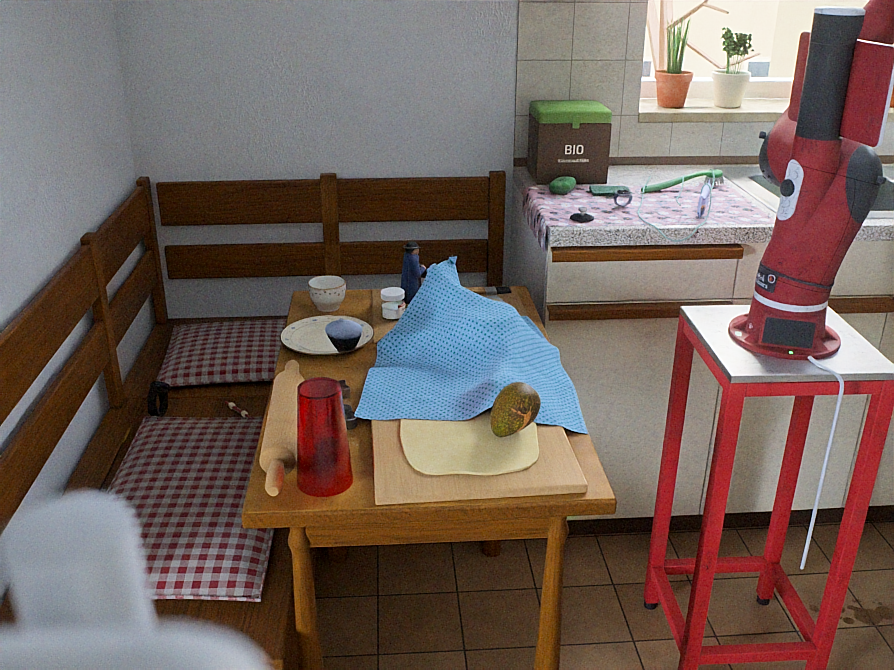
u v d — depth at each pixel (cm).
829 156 151.3
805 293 158.9
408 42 233.3
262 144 241.9
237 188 242.5
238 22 228.2
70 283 179.7
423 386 158.9
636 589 221.5
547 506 130.7
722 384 160.1
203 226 250.4
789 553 234.3
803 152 152.5
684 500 231.0
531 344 169.7
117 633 9.0
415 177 246.0
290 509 128.6
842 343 167.4
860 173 152.7
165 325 254.6
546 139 224.7
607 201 215.6
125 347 230.2
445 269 180.6
